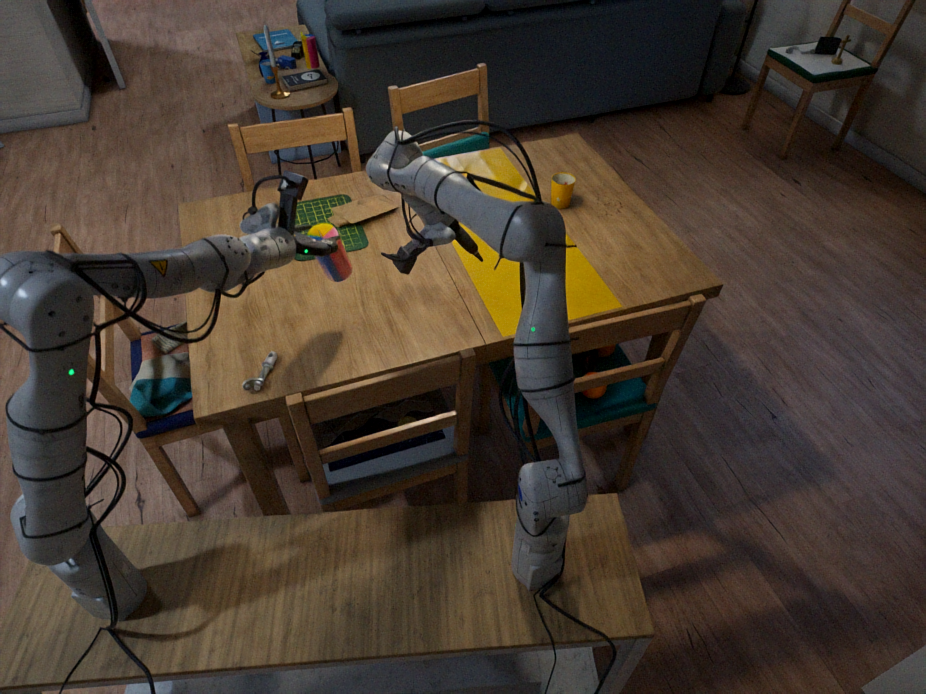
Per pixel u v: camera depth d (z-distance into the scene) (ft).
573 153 7.288
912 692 4.976
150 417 5.773
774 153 12.115
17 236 10.210
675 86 12.825
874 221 10.596
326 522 4.311
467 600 3.949
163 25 16.412
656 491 7.049
